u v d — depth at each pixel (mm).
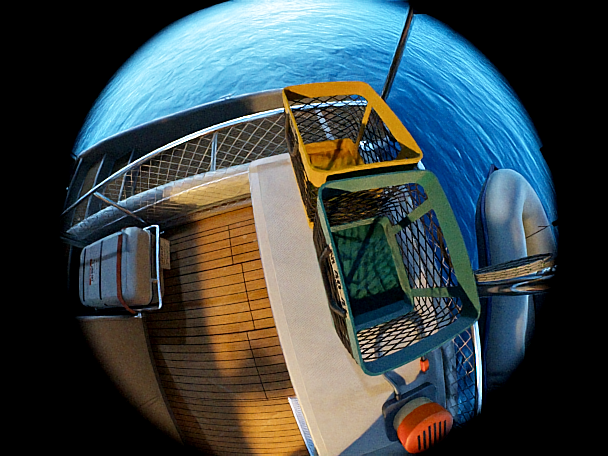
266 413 728
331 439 351
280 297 508
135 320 740
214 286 966
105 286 598
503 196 779
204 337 869
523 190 739
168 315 894
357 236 557
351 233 560
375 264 531
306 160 297
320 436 358
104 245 669
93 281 598
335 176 300
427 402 330
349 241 552
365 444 336
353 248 546
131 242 689
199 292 951
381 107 372
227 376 800
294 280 523
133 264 668
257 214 586
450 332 218
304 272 530
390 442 332
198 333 874
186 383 757
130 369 536
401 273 496
